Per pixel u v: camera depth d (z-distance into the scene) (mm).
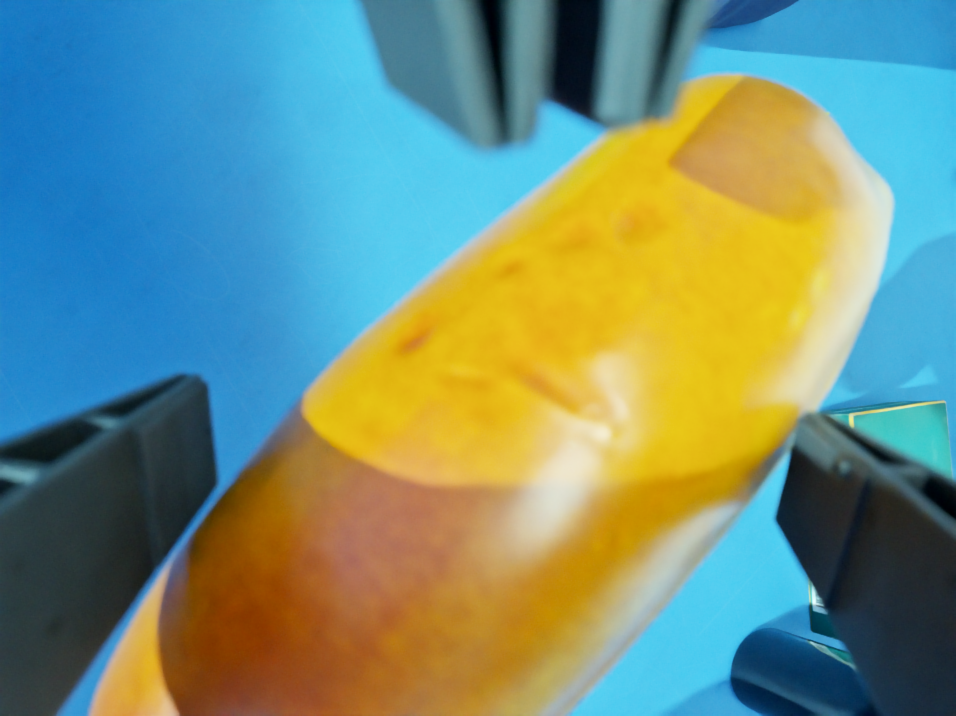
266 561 79
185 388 93
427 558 75
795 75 510
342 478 80
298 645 75
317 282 361
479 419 79
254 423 343
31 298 309
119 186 328
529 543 75
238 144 351
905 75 565
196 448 95
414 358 85
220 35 352
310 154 365
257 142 355
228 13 354
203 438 97
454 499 76
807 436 92
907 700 65
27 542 60
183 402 90
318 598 76
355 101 377
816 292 92
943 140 578
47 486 63
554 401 79
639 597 84
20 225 310
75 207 320
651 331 83
